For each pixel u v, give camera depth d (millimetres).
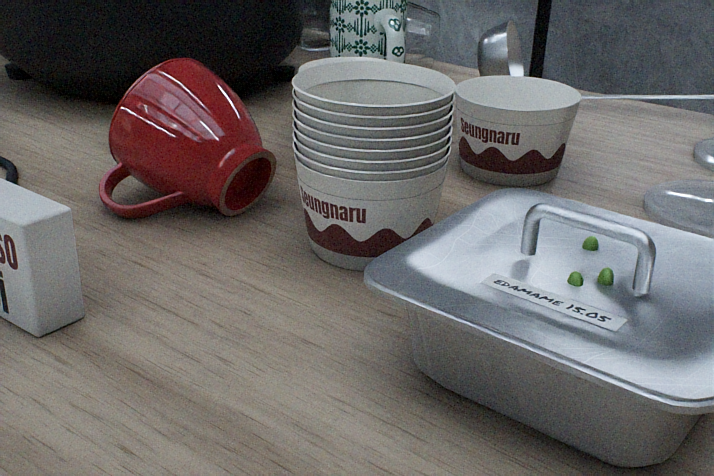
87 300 524
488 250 460
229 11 816
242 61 847
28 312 481
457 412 434
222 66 835
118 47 794
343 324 507
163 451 402
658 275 440
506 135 686
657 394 342
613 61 2429
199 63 647
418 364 445
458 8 2676
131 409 429
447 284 424
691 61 2303
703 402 340
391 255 442
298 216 645
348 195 536
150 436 411
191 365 465
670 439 380
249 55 849
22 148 757
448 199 683
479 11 2635
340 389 448
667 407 340
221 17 813
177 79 615
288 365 467
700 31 2267
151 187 637
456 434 418
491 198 514
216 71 837
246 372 460
